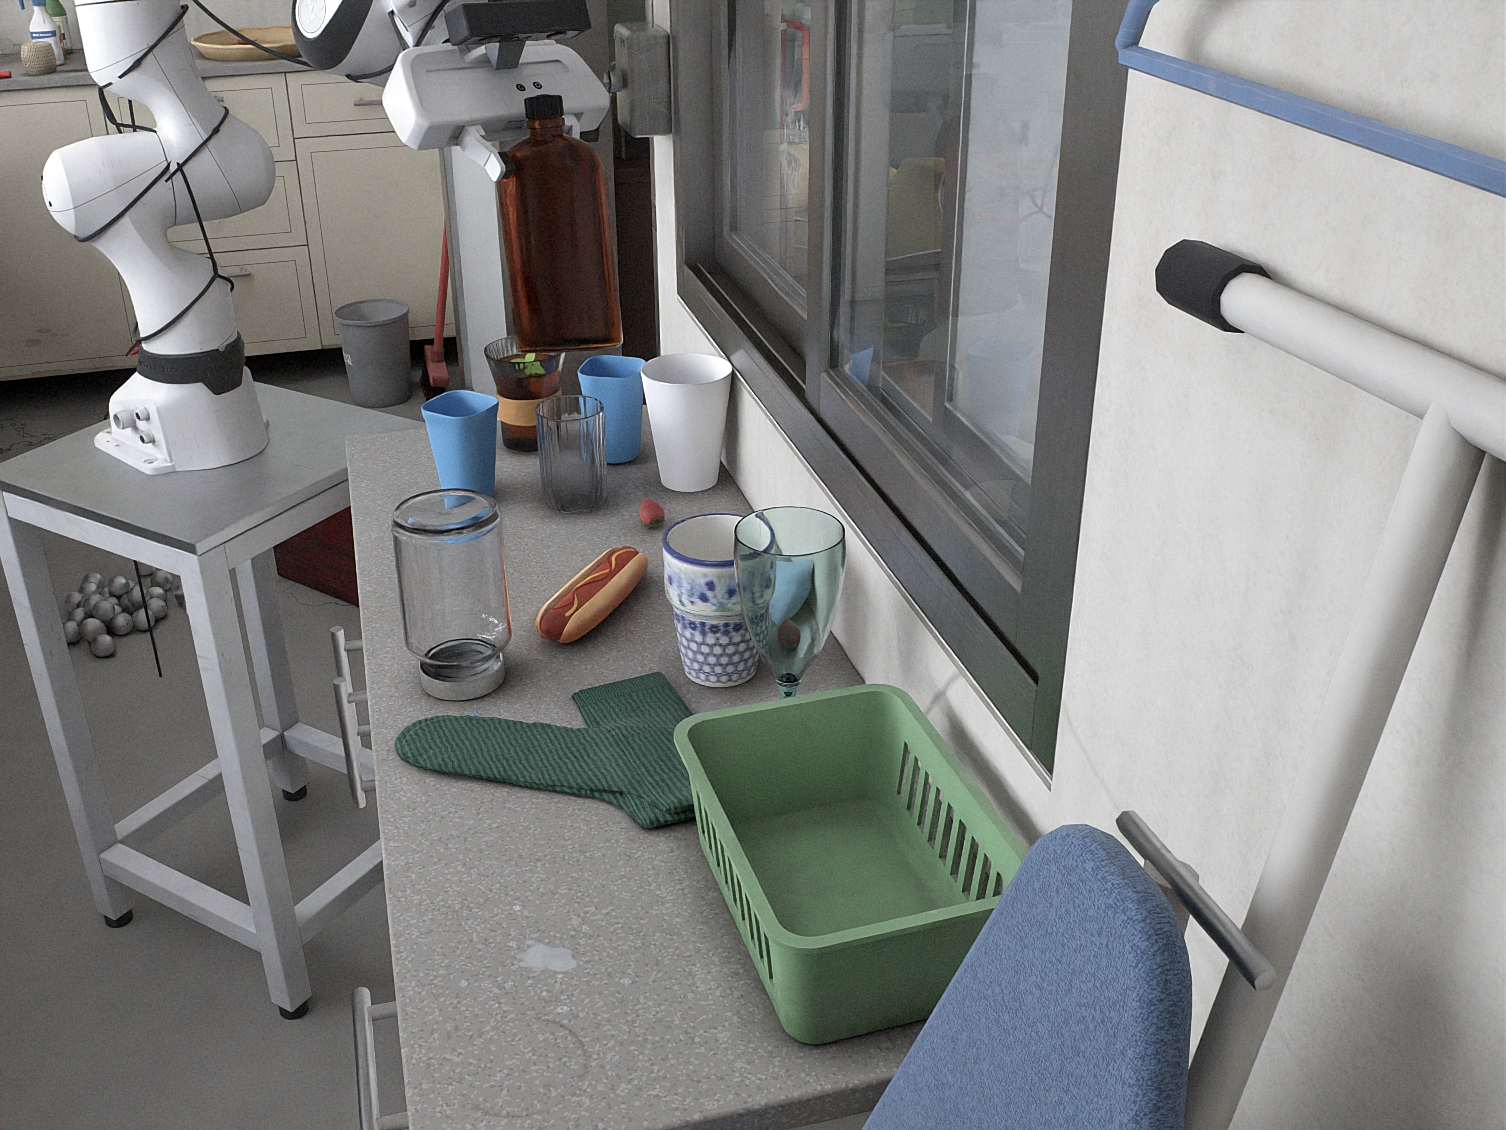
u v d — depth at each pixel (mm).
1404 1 486
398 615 1262
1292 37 547
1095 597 766
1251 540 620
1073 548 786
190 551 1599
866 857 972
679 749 930
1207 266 581
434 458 1437
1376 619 485
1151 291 672
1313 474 572
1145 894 507
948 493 988
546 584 1311
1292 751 610
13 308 3680
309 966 2015
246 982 1986
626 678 1173
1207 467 646
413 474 1521
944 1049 636
